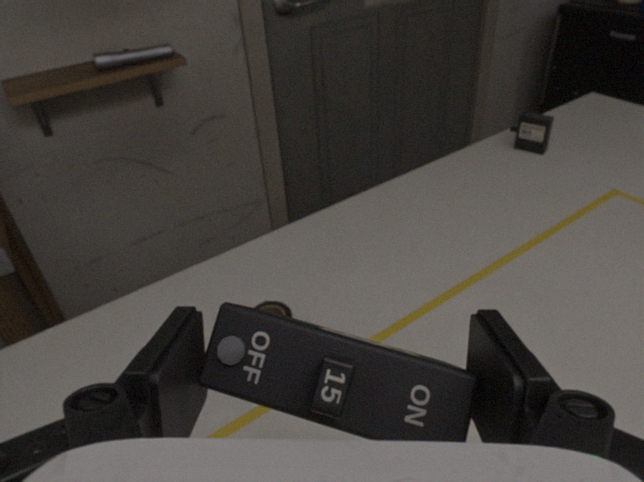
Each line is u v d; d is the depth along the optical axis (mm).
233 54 1344
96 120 1223
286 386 134
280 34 1397
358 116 1704
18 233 1172
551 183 900
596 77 1809
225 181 1520
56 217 1278
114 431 91
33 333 786
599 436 89
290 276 732
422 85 1809
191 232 1536
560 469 71
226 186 1530
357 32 1541
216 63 1329
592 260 718
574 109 1166
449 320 640
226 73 1359
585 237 763
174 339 124
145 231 1444
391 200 887
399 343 614
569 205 838
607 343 592
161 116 1312
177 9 1209
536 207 839
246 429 529
